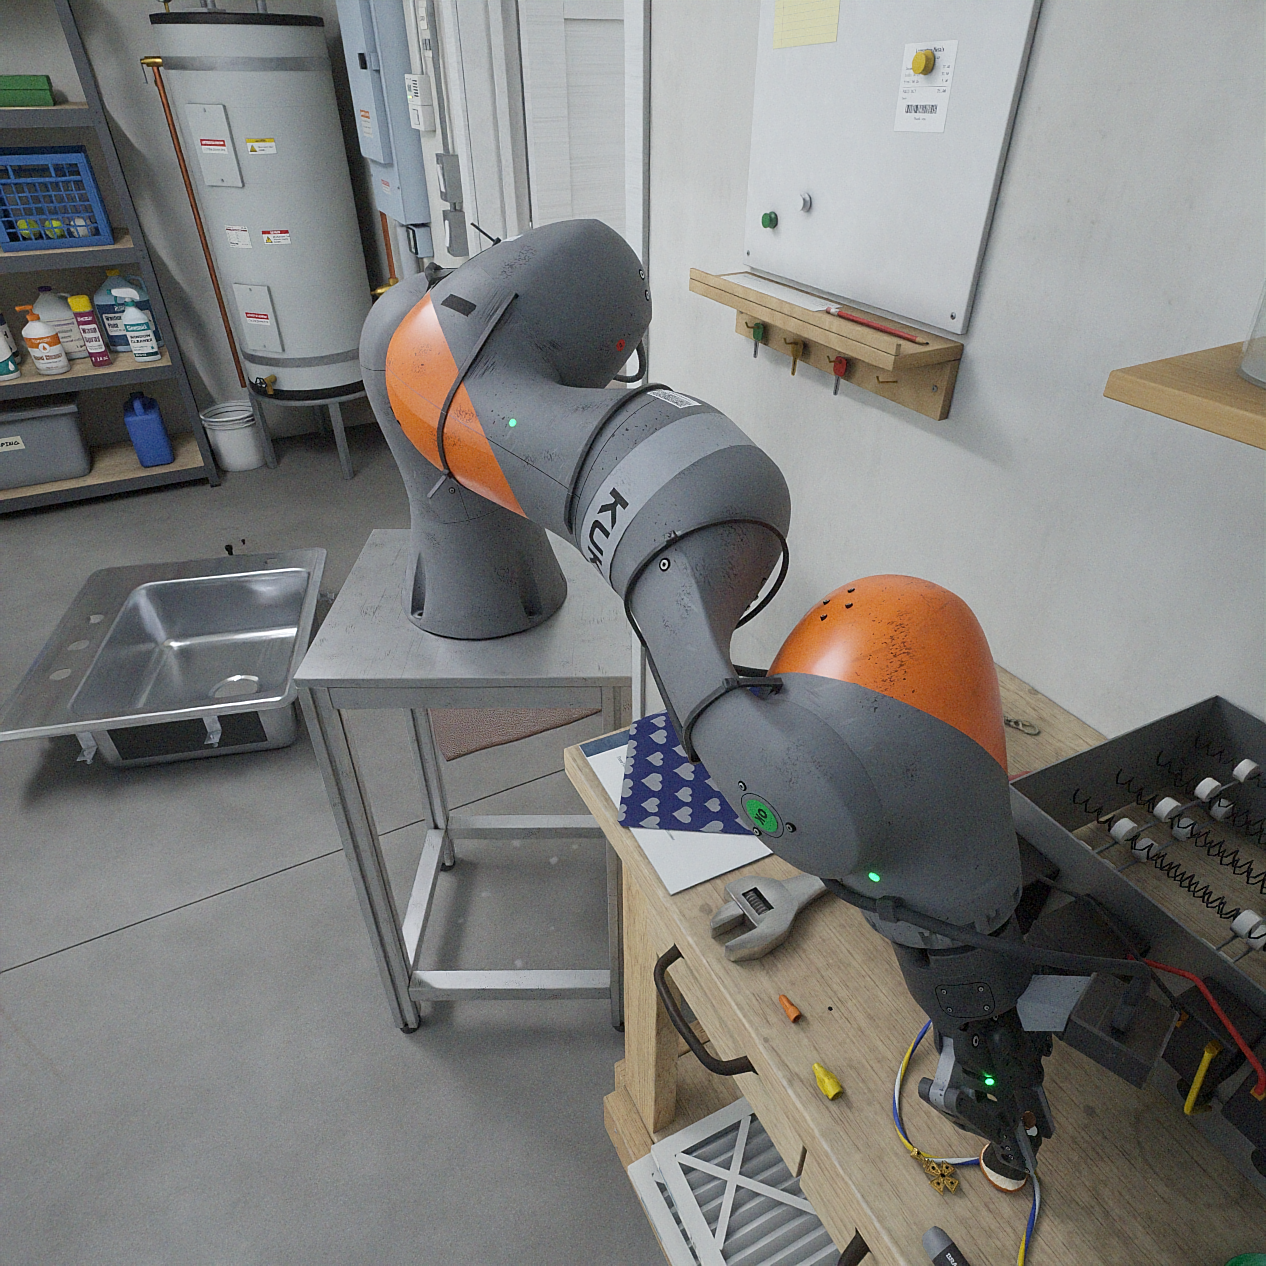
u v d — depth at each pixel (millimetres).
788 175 1121
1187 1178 563
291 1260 1250
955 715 423
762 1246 1071
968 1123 486
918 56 879
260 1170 1349
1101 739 918
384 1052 1505
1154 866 775
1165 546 808
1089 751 725
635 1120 1246
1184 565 796
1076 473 871
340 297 3196
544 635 1139
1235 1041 513
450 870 1838
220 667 2439
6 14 2832
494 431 558
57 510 3292
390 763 2115
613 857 1259
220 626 2547
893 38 918
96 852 1884
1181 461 773
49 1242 1272
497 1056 1498
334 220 3075
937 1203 550
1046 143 808
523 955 1664
